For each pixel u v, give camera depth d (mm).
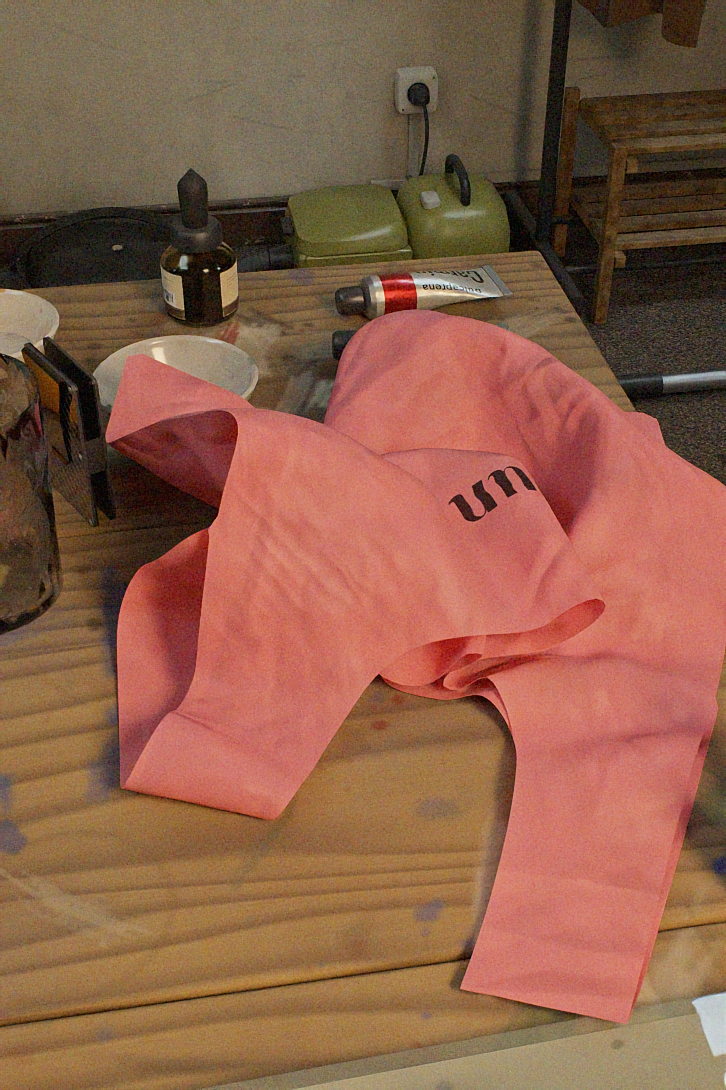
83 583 588
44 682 539
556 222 2441
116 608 575
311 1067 408
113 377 691
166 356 709
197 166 2450
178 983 431
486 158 2533
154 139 2407
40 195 2435
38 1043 414
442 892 458
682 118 2268
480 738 515
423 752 509
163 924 448
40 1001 425
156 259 2299
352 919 450
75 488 619
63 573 593
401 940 443
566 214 2457
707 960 437
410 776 500
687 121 2235
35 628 565
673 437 2034
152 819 484
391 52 2381
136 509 630
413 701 531
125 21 2275
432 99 2405
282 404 703
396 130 2470
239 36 2321
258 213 2512
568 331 763
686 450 2006
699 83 2511
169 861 469
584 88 2480
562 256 2509
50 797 492
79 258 2295
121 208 2396
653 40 2446
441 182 2267
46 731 518
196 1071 407
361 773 501
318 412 697
